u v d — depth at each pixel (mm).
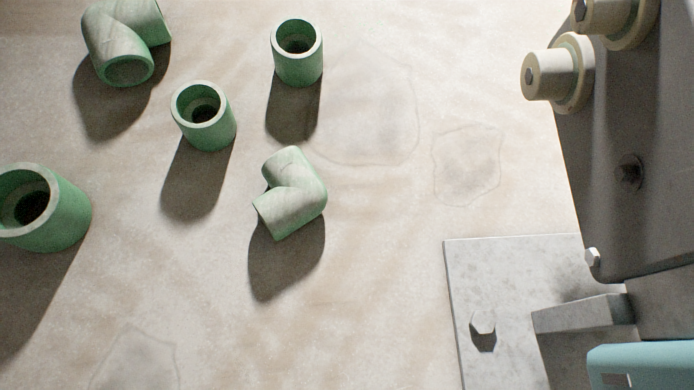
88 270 302
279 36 331
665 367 166
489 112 348
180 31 358
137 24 325
